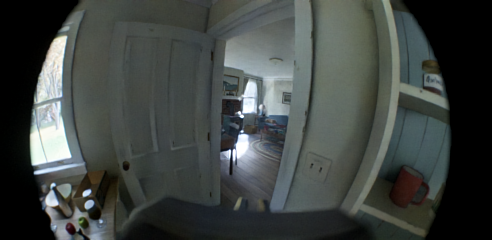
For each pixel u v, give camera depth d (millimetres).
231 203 1769
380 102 233
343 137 414
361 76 318
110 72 545
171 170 1086
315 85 470
